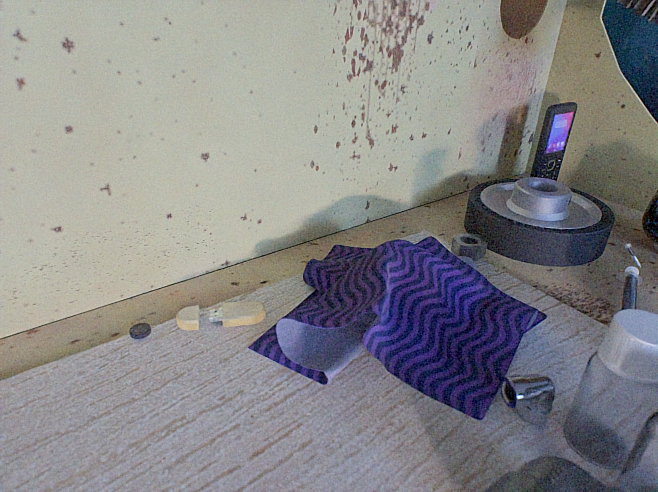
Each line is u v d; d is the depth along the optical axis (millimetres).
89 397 320
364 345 349
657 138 574
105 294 411
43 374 338
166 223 417
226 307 393
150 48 353
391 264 389
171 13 351
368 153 523
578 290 450
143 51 351
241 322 384
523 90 641
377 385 334
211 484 267
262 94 420
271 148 448
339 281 402
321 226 527
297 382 335
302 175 482
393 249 409
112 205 383
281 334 356
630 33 963
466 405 317
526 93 647
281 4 397
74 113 341
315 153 480
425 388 331
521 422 309
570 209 534
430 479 272
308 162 480
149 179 392
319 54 437
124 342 368
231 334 378
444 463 281
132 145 373
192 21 362
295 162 471
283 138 451
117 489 264
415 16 483
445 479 273
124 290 420
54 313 392
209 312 403
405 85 514
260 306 395
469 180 653
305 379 338
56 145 343
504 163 686
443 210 601
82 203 369
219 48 382
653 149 580
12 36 304
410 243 431
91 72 337
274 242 497
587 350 371
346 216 543
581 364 357
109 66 342
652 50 940
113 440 291
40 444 288
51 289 383
